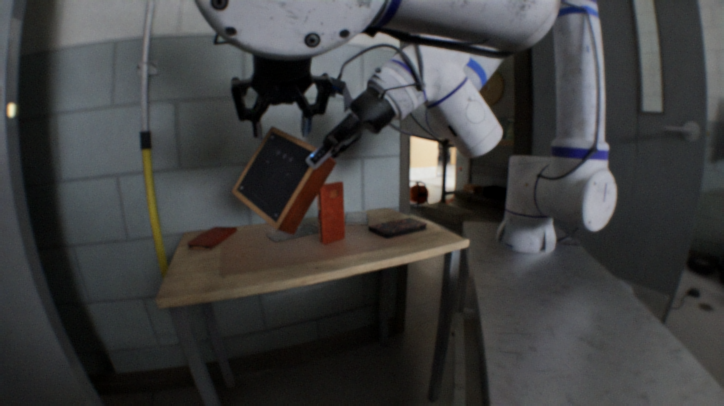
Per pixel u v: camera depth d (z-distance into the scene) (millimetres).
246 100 806
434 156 6469
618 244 1056
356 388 922
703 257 1432
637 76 878
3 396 279
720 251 1293
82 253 629
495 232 981
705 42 1191
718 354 632
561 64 585
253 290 488
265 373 971
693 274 1336
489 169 3650
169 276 493
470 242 891
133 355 736
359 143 1004
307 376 975
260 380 931
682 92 711
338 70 919
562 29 554
